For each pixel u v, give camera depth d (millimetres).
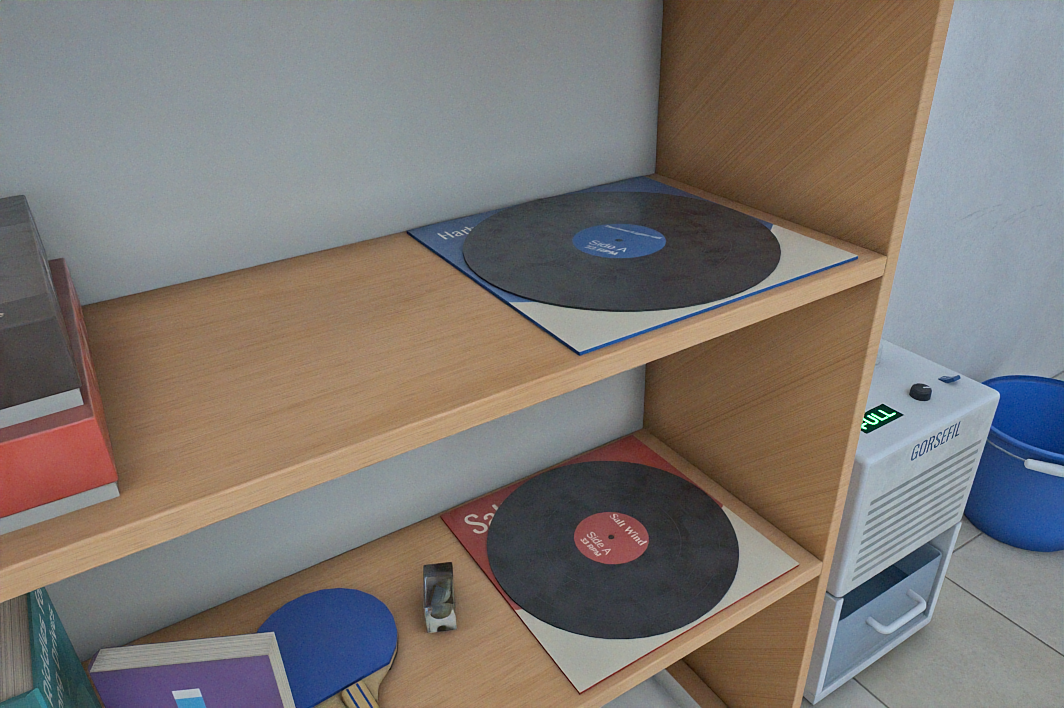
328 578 898
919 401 1108
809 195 765
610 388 1069
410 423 498
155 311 652
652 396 1099
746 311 632
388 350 582
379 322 623
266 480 455
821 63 711
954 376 1144
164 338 609
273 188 713
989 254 1512
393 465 921
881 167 689
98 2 587
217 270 717
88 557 416
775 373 877
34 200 617
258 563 875
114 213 652
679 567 890
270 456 471
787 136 767
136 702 576
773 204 808
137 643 825
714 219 789
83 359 471
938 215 1357
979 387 1135
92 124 617
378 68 720
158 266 688
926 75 632
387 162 762
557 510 980
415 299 658
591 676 769
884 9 645
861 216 722
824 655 1171
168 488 447
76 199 632
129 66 614
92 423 415
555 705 746
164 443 486
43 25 575
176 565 820
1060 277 1729
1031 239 1581
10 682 511
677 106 887
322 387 539
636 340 584
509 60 787
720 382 963
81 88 603
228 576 860
